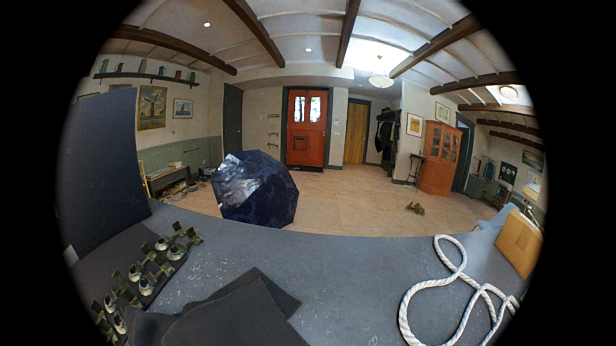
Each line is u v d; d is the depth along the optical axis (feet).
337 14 2.595
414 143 8.905
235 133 11.970
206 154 10.462
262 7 2.240
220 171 4.095
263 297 0.381
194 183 8.369
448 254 0.517
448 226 4.504
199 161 9.735
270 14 2.760
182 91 6.042
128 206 0.519
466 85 2.772
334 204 6.688
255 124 12.707
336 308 0.389
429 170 8.345
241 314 0.306
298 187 8.536
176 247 0.519
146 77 2.751
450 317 0.183
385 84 5.967
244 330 0.264
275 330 0.295
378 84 6.219
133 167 0.537
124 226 0.473
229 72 7.873
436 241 0.614
